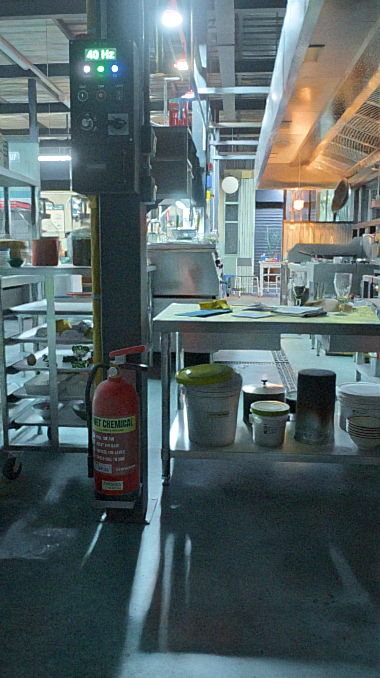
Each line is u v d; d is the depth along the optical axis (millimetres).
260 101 9115
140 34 1751
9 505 2100
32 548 1797
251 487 2280
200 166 5513
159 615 1470
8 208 2748
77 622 1438
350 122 5983
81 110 1681
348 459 2209
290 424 2600
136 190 1741
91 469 1858
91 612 1479
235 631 1409
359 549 1804
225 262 13027
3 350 2236
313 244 8042
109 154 1696
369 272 4926
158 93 9081
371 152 6900
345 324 2090
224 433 2296
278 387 2578
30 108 7560
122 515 1998
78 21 6194
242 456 2242
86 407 1826
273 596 1555
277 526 1956
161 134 4451
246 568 1694
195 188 5532
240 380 2289
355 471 2450
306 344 5806
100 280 1867
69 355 2487
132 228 1826
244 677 1253
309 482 2332
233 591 1577
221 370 2330
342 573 1668
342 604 1519
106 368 1799
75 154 1704
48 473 2408
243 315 2257
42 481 2323
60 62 7569
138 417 1818
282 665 1291
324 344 2469
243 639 1379
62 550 1788
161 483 2314
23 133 11412
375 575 1657
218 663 1297
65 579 1629
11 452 2327
